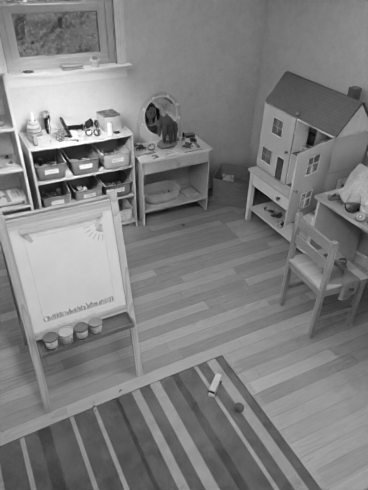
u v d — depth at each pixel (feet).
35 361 8.009
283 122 11.670
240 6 12.732
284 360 9.599
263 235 13.321
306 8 11.866
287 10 12.463
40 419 8.399
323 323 10.499
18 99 11.362
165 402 8.693
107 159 12.003
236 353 9.711
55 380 9.074
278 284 11.561
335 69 11.478
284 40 12.813
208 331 10.198
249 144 15.387
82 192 12.197
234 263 12.217
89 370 9.276
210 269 11.985
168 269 11.945
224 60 13.338
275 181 12.462
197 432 8.221
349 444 8.167
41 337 7.912
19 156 11.132
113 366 9.365
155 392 8.865
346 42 11.018
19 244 7.235
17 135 10.755
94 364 9.398
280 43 12.979
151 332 10.135
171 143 12.795
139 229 13.429
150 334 10.087
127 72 12.219
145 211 13.385
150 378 9.144
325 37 11.532
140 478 7.564
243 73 13.851
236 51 13.368
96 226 7.698
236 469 7.719
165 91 12.989
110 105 12.470
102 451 7.913
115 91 12.334
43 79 11.330
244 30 13.148
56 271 7.646
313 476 7.696
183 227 13.570
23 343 9.823
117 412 8.506
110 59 11.966
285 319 10.566
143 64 12.305
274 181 12.461
